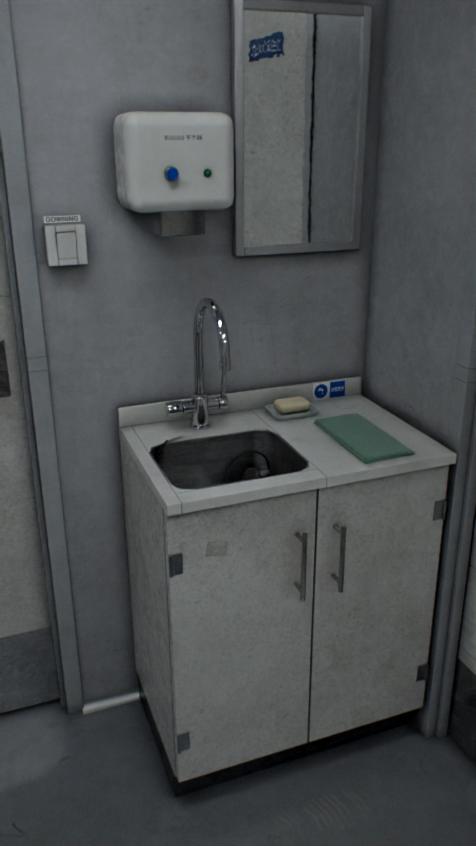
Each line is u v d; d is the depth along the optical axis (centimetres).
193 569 153.1
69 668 201.9
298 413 186.2
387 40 172.9
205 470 178.2
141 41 155.3
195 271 176.9
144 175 150.3
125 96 157.9
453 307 163.2
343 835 170.9
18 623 198.5
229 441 178.0
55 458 179.5
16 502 186.4
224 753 174.4
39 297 165.0
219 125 152.4
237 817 175.6
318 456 164.7
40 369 170.6
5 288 167.7
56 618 197.2
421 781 185.1
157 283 174.5
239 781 185.3
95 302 170.7
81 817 175.7
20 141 152.8
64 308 168.6
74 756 193.0
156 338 179.1
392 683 187.4
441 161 160.2
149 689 192.2
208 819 175.1
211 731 170.5
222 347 155.6
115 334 175.1
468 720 189.1
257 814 176.3
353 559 168.2
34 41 148.2
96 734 200.0
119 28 153.0
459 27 149.0
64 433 179.0
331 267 189.7
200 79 162.2
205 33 159.3
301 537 157.3
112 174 162.4
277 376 195.0
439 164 161.0
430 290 170.3
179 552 150.4
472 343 158.0
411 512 169.7
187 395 187.4
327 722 183.6
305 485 153.6
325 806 178.3
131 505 180.2
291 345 193.3
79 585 195.0
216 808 177.9
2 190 157.4
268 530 156.6
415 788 183.1
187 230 159.5
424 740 197.6
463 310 158.8
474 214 151.2
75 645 200.0
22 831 172.2
